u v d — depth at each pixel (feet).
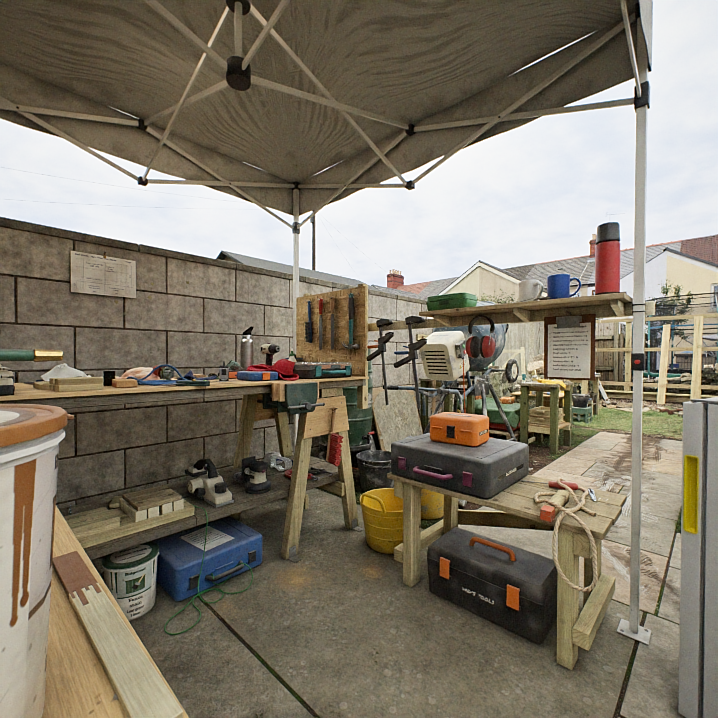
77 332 6.425
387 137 6.947
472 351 5.508
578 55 4.718
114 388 4.340
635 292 4.322
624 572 5.610
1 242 5.728
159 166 6.700
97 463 6.657
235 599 4.963
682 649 3.313
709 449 3.154
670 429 16.840
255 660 3.967
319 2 5.073
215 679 3.732
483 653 4.074
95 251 6.596
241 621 4.552
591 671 3.846
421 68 5.520
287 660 3.971
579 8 4.482
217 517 5.266
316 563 5.834
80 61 5.356
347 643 4.209
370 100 6.213
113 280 6.752
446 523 6.060
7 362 5.795
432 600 4.958
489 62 5.264
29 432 0.725
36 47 5.090
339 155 7.634
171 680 3.719
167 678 3.742
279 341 9.385
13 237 5.825
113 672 0.968
